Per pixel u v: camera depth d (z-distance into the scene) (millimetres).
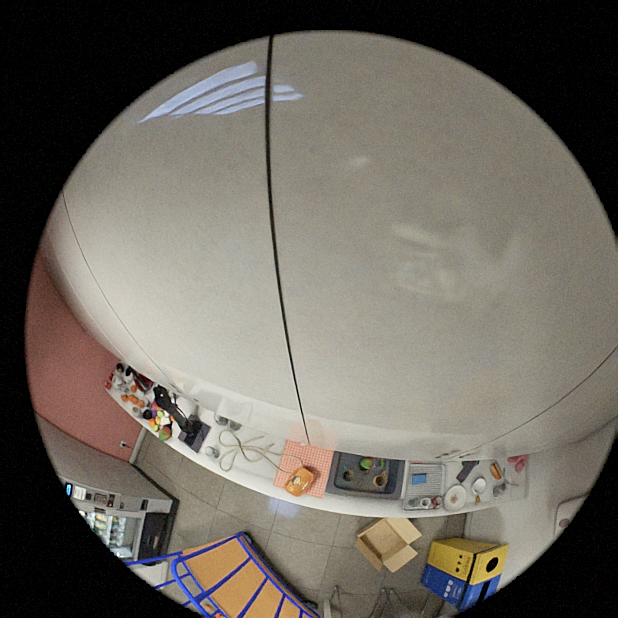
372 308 162
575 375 140
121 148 55
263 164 91
